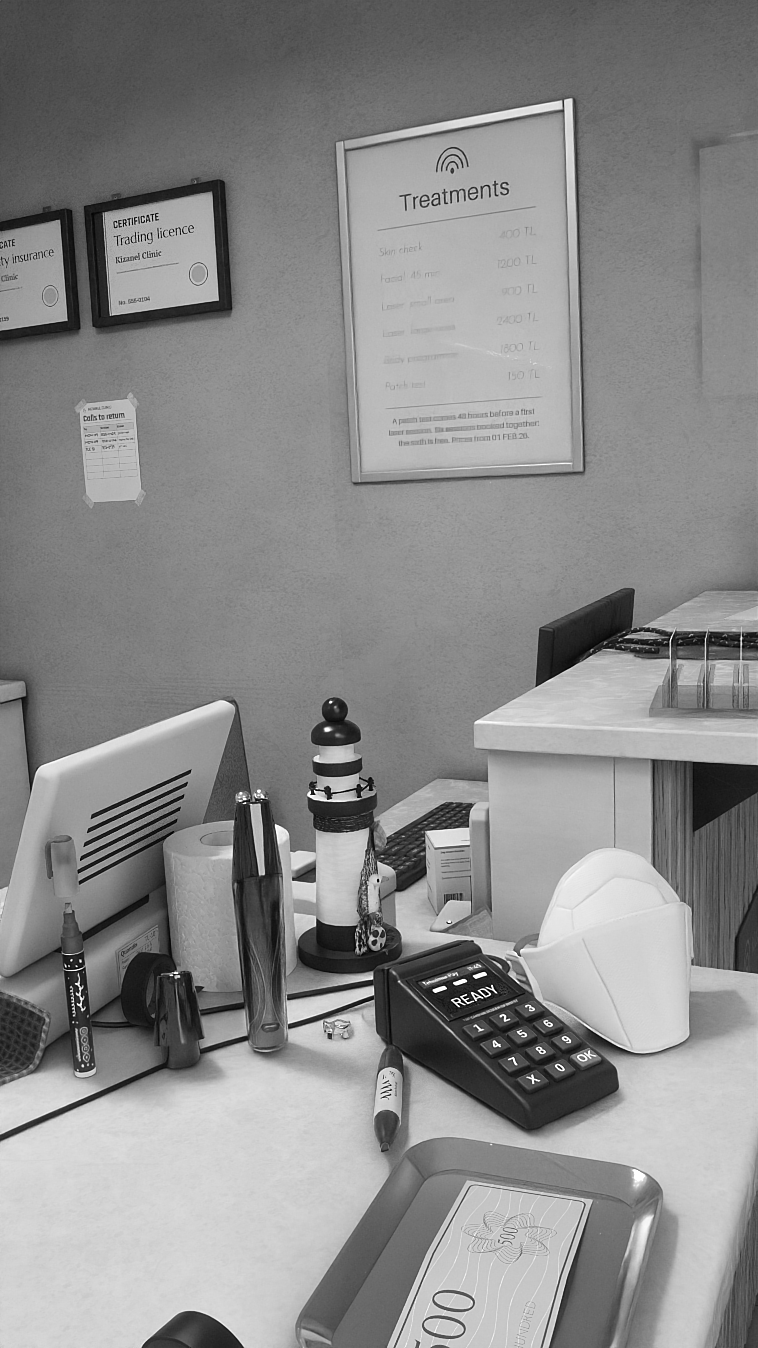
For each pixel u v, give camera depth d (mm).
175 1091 779
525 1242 590
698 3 1808
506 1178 656
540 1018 783
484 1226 607
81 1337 547
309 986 938
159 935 973
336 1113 743
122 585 2499
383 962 968
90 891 899
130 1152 707
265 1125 732
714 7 1799
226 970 931
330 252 2159
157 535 2437
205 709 981
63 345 2463
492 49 1964
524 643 2121
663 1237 602
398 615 2223
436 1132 715
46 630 2614
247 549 2346
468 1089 750
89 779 827
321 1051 827
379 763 2295
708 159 1844
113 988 913
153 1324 554
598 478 2011
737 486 1911
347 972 959
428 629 2200
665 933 821
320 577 2283
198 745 971
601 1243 594
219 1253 607
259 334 2253
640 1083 760
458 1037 757
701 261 1875
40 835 801
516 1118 711
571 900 821
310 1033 856
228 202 2235
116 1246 616
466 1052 748
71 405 2480
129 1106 762
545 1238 594
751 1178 664
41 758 2685
